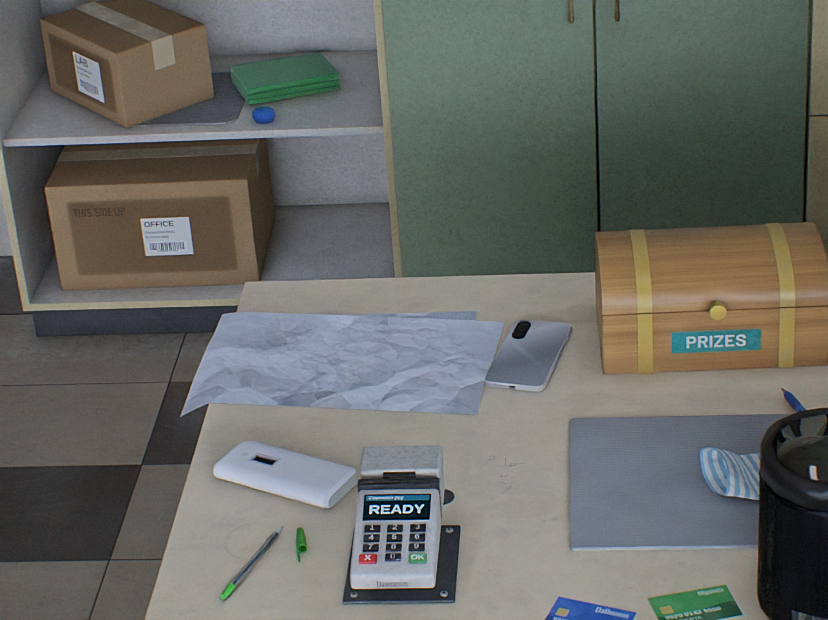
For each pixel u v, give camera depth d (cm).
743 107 379.4
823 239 391.5
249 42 429.2
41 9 428.7
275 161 442.3
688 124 381.9
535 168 388.6
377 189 443.9
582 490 225.7
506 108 382.9
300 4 424.2
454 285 272.4
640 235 252.5
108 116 402.0
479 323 262.2
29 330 426.0
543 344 254.9
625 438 234.7
